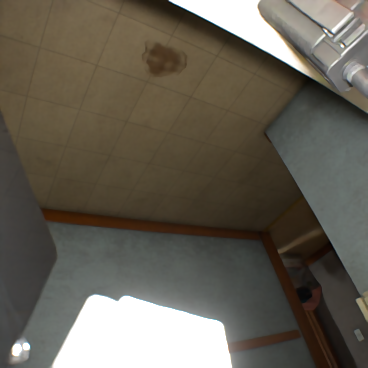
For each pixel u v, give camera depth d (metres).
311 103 1.507
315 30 0.214
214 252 2.291
